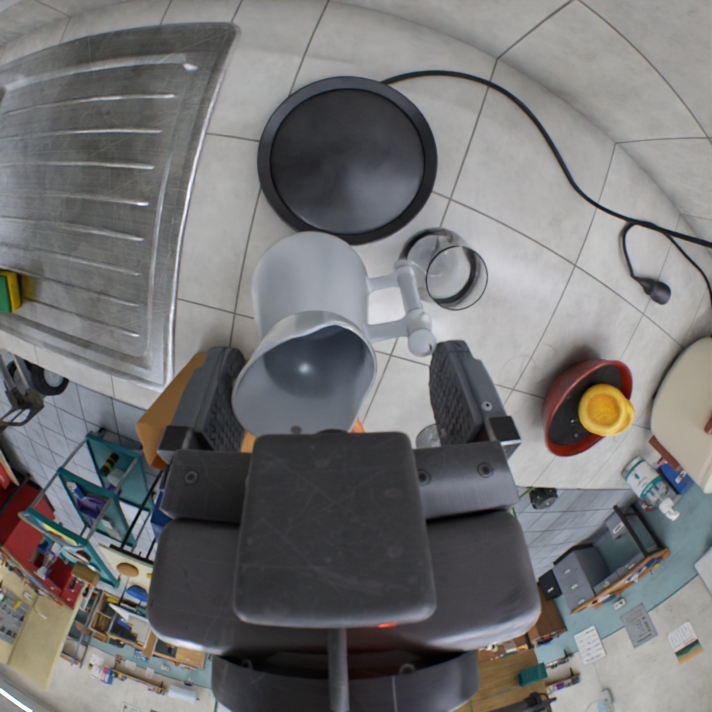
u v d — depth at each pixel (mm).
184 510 63
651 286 313
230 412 114
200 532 59
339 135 249
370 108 236
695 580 1139
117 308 338
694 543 1356
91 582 1000
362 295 163
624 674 1182
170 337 353
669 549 1608
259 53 210
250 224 301
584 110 221
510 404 422
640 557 1654
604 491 2040
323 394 158
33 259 289
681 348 390
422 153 259
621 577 1741
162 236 296
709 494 1412
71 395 1399
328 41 209
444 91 237
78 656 2218
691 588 1133
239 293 336
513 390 410
